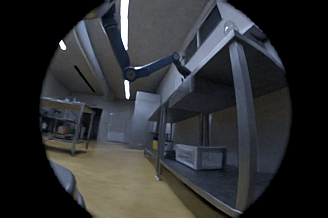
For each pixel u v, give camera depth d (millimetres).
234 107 1149
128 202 639
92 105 7674
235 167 912
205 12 1982
